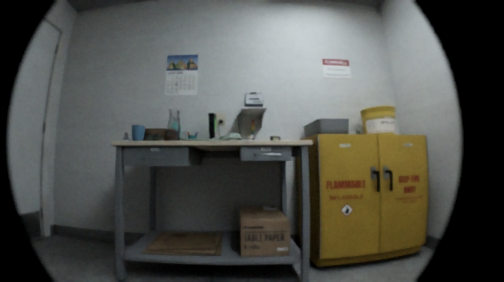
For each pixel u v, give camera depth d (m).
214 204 1.717
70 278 1.014
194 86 1.821
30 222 1.397
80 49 1.871
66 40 1.830
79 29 1.897
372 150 1.280
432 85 1.358
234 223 1.701
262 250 1.172
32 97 1.479
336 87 1.820
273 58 1.848
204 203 1.718
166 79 1.828
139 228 1.696
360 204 1.245
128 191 1.729
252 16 1.894
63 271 1.072
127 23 1.895
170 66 1.841
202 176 1.741
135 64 1.848
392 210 1.239
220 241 1.398
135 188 1.732
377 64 1.845
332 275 1.172
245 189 1.729
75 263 1.216
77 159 1.758
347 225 1.232
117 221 1.122
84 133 1.782
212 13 1.899
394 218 1.234
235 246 1.325
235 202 1.718
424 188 1.252
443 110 1.264
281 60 1.846
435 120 1.353
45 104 1.641
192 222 1.702
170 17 1.897
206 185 1.733
